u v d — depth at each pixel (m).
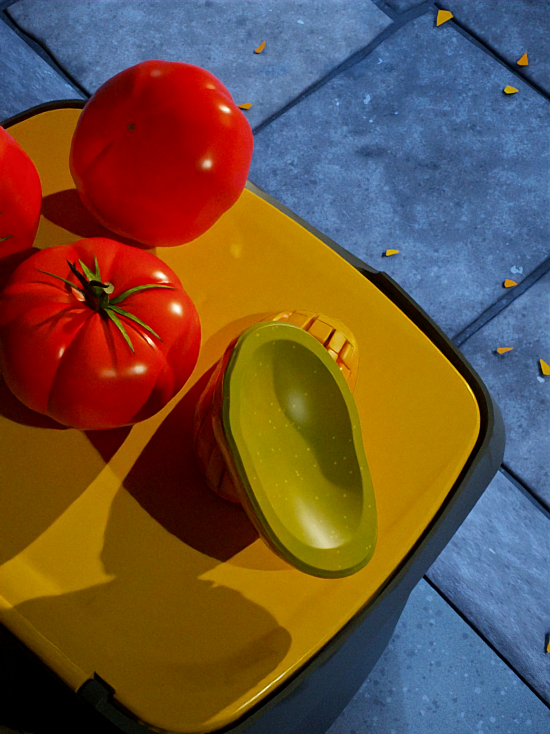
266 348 0.490
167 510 0.527
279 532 0.473
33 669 0.983
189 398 0.558
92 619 0.499
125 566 0.513
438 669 0.975
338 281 0.599
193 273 0.595
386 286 0.609
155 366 0.507
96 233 0.603
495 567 1.011
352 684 0.840
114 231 0.581
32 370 0.500
